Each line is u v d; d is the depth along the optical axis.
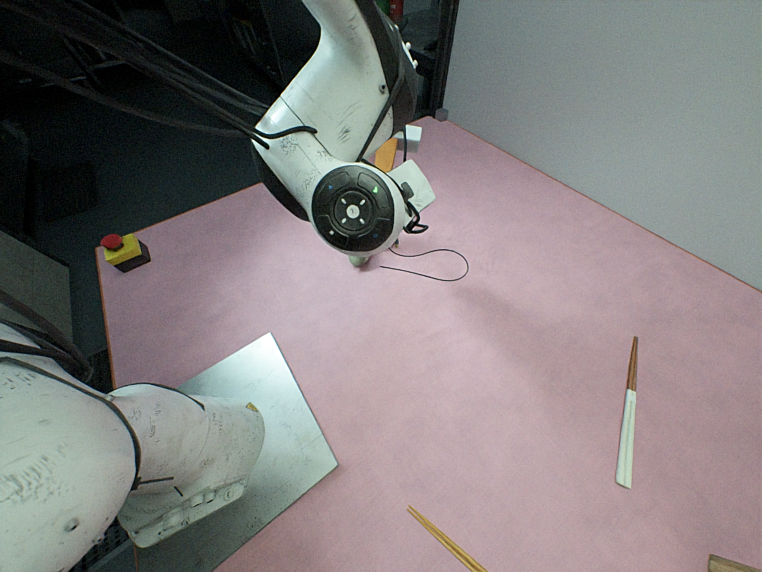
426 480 0.429
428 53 1.102
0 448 0.134
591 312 0.588
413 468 0.438
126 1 5.629
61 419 0.158
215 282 0.657
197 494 0.359
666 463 0.435
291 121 0.222
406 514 0.406
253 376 0.512
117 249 0.651
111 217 1.870
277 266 0.680
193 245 0.728
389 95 0.223
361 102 0.219
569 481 0.424
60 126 2.628
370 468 0.439
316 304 0.615
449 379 0.515
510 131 0.894
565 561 0.375
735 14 0.466
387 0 1.235
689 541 0.384
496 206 0.788
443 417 0.479
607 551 0.380
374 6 0.178
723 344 0.542
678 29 0.521
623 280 0.633
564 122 0.754
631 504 0.407
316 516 0.407
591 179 0.771
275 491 0.413
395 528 0.398
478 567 0.369
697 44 0.512
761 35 0.457
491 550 0.383
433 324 0.581
